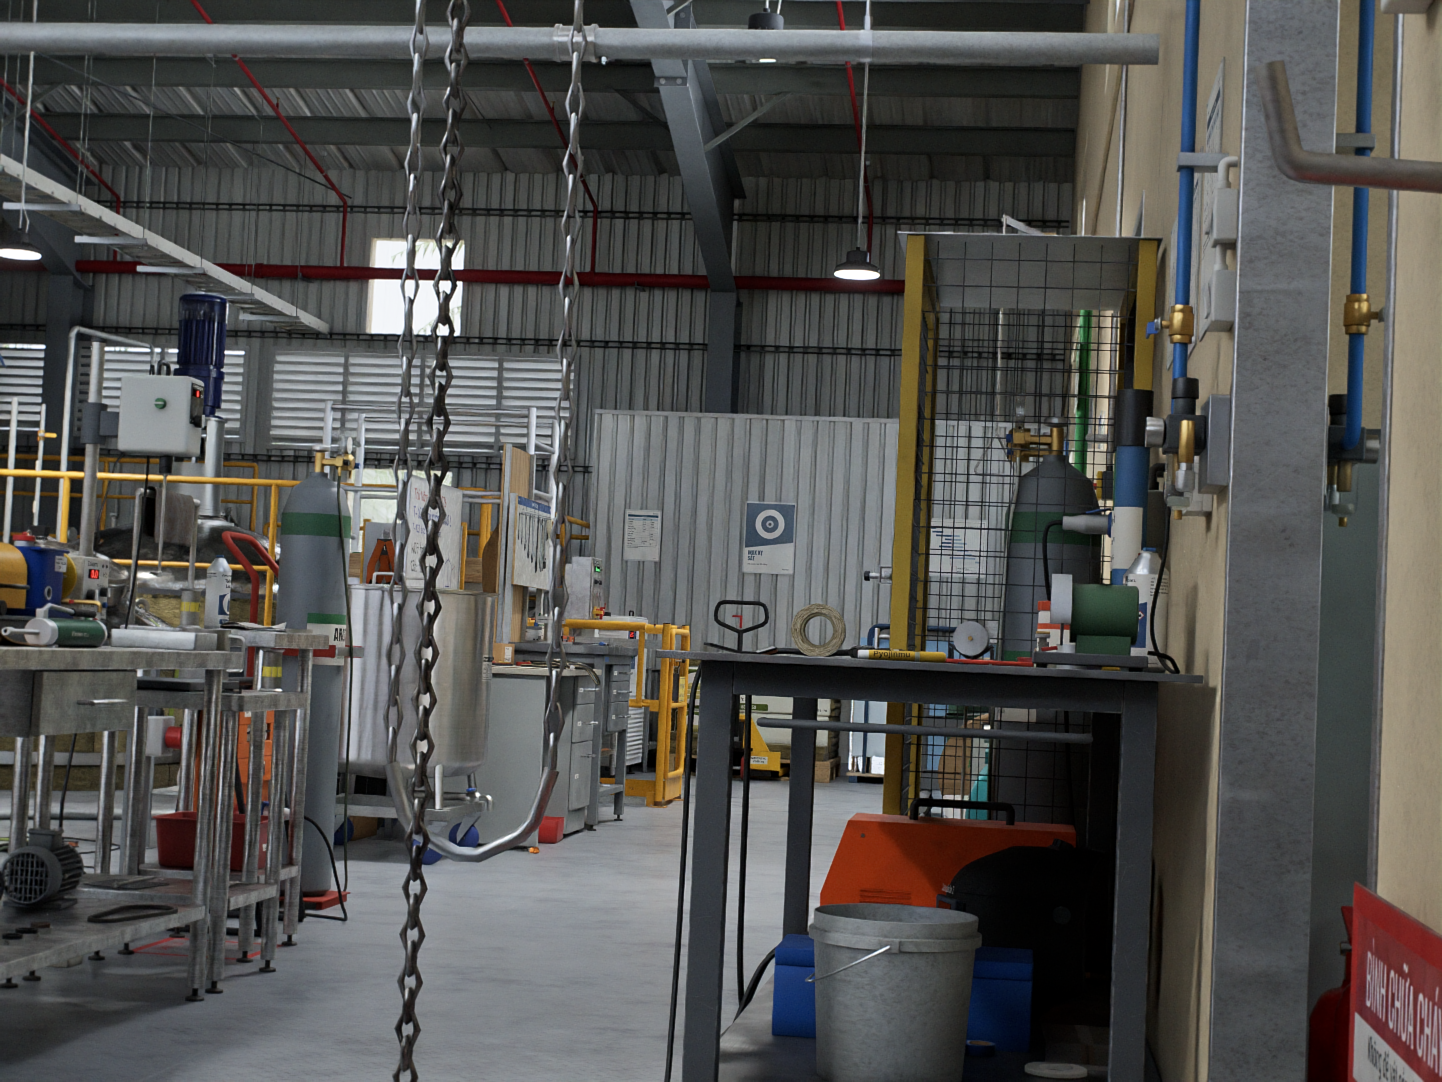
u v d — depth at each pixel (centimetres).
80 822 968.4
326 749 709.8
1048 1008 415.9
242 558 707.4
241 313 2024.4
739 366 1960.5
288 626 709.1
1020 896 413.8
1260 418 314.2
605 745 1481.4
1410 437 169.3
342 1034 482.8
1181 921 376.2
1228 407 321.8
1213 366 355.7
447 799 884.3
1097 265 531.4
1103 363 905.1
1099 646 338.4
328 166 2014.7
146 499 603.4
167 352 2026.1
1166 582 369.0
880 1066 342.0
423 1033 488.7
